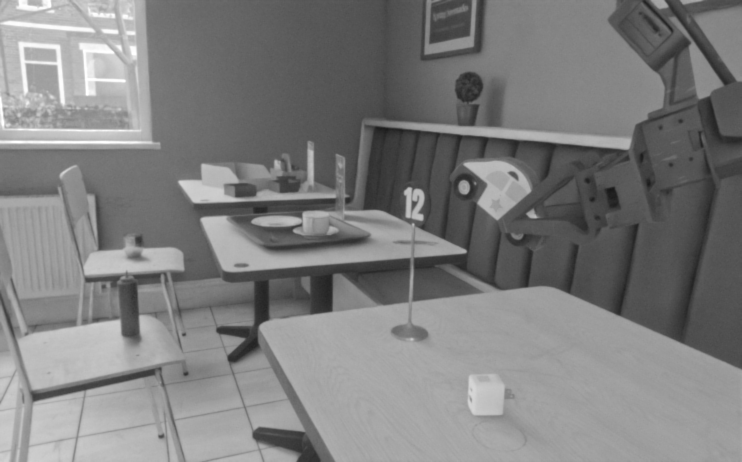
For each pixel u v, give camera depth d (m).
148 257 2.559
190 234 3.205
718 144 0.353
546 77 2.118
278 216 1.893
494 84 2.426
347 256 1.491
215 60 3.079
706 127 0.359
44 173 2.859
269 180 2.603
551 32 2.080
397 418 0.717
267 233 1.715
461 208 2.427
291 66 3.248
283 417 2.146
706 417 0.744
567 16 1.999
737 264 1.322
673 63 0.355
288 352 0.899
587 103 1.932
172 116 3.047
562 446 0.669
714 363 0.908
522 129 2.170
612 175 0.332
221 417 2.136
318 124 3.377
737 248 1.323
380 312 1.086
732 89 0.342
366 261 1.452
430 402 0.759
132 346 1.626
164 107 3.022
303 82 3.293
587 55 1.920
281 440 1.944
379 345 0.935
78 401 2.218
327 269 1.414
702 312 1.393
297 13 3.204
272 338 0.951
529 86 2.211
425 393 0.782
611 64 1.826
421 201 0.925
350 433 0.681
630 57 1.754
